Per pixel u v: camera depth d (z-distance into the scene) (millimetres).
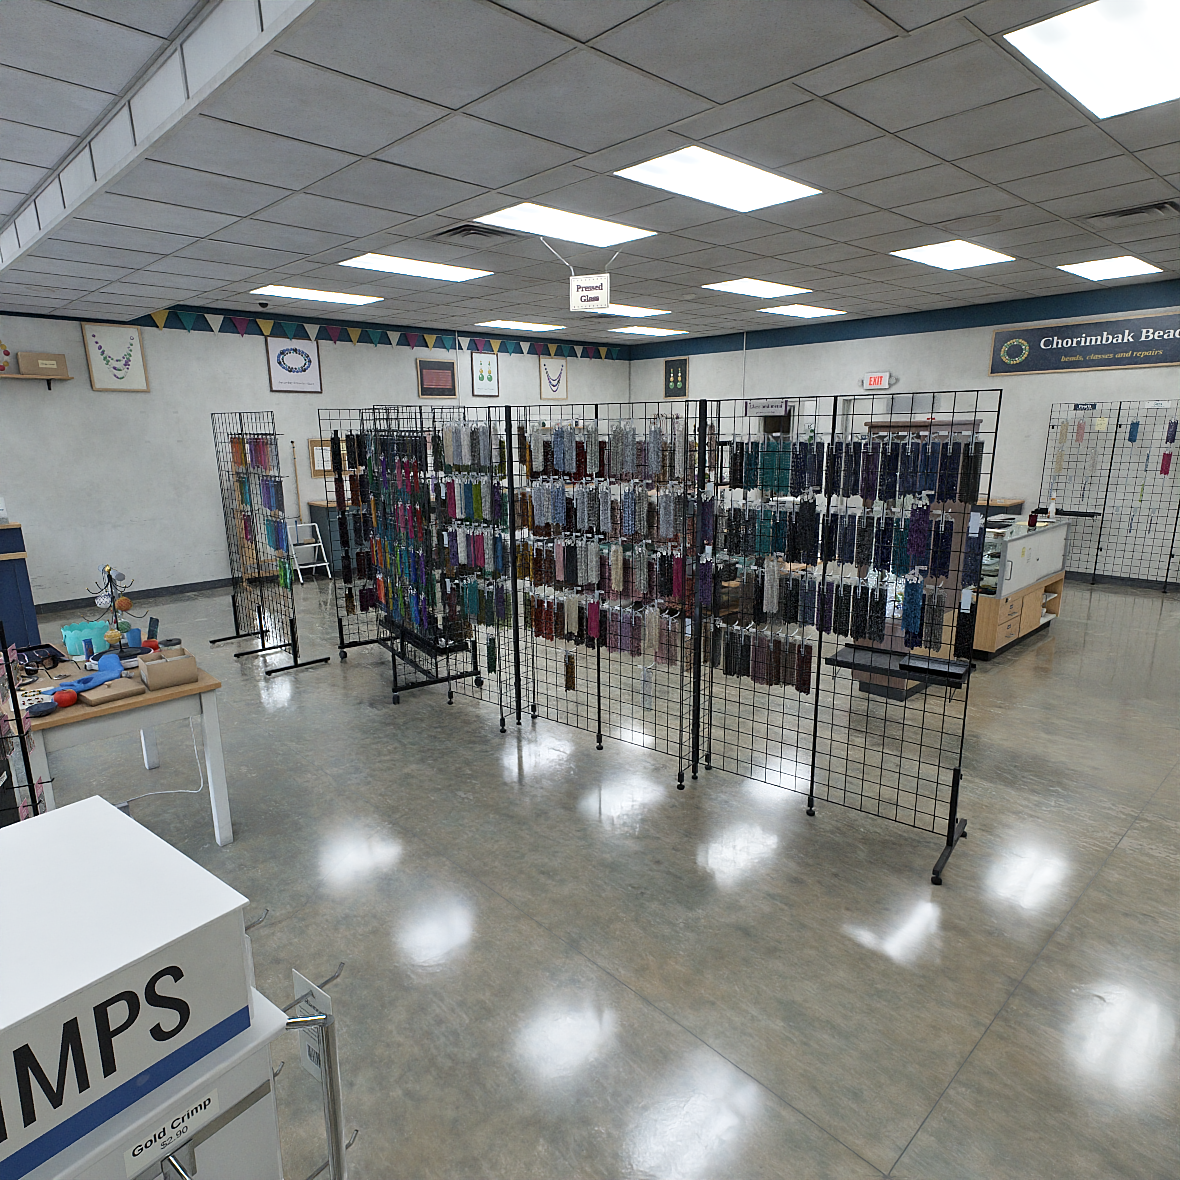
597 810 3679
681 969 2621
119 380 7838
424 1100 2143
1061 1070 2232
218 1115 605
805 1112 2094
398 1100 2145
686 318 9515
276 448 5546
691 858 3271
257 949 2759
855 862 3235
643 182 4085
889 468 3125
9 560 5705
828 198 4448
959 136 3531
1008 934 2794
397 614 5848
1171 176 4276
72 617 7557
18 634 5822
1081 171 4115
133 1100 558
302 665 5889
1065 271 6981
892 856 3278
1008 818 3583
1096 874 3155
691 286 7226
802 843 3379
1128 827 3508
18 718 2172
